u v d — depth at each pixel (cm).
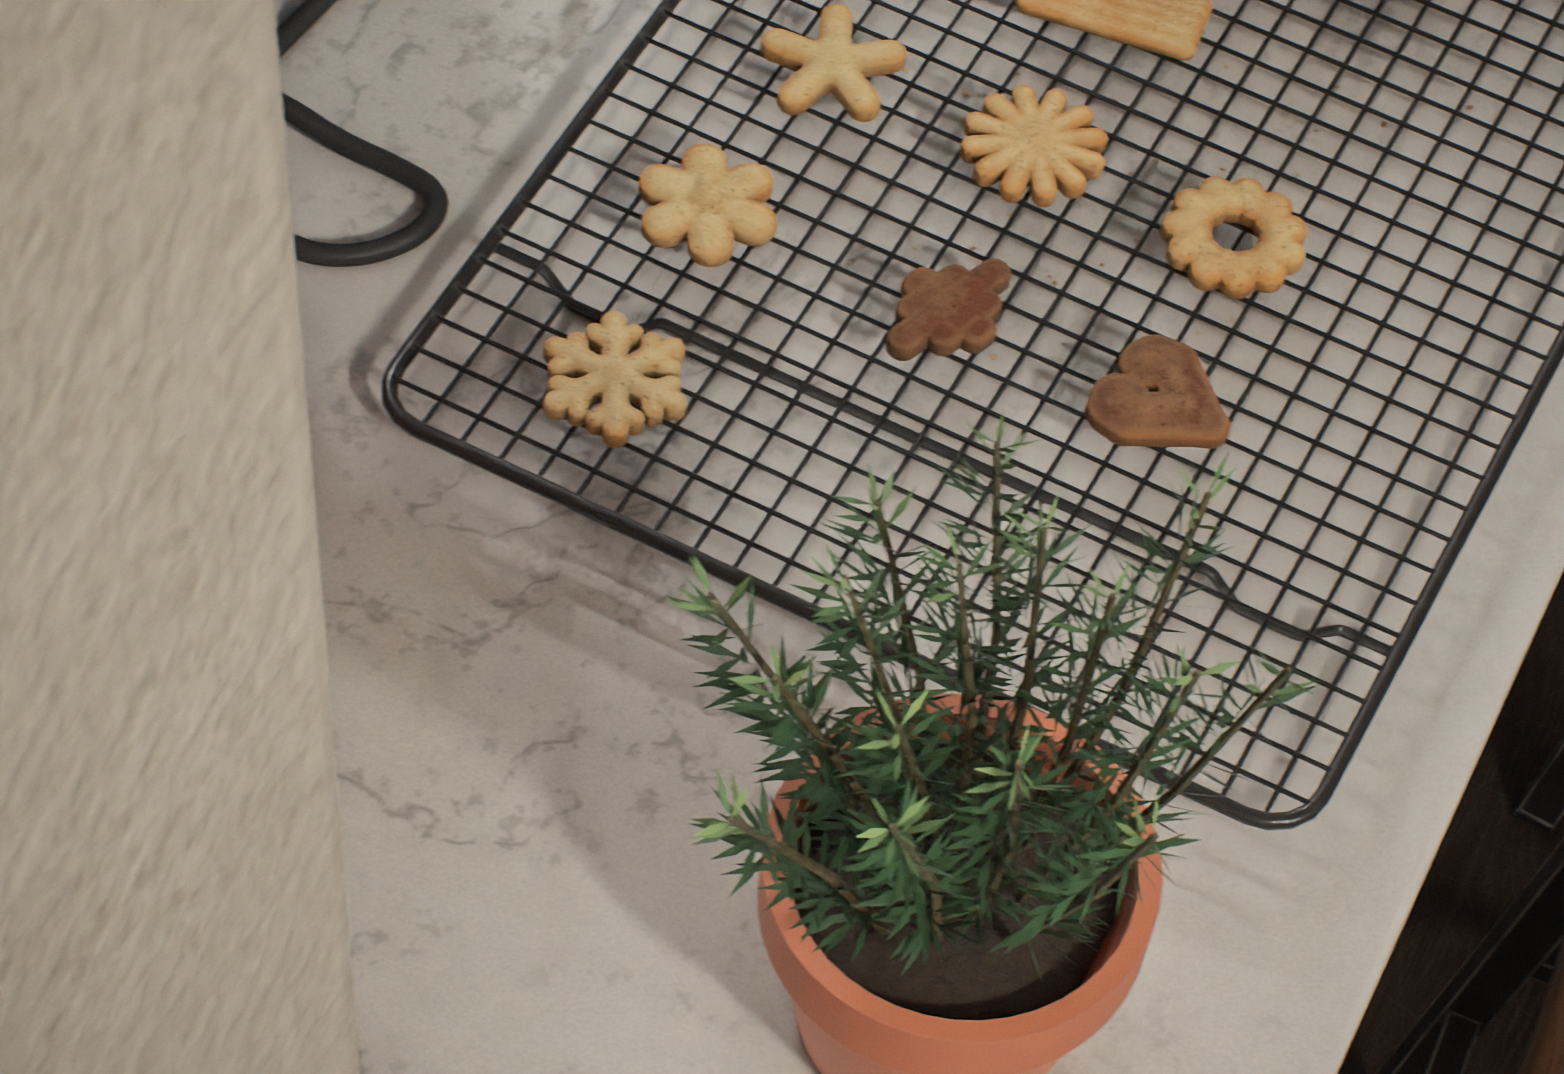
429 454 110.5
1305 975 103.0
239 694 72.6
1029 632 89.6
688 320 113.8
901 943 90.5
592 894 103.0
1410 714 107.8
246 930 80.0
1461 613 109.8
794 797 85.3
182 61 56.9
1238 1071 101.3
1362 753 107.0
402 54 118.8
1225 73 120.5
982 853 86.7
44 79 52.7
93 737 66.0
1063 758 89.9
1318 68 120.8
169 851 72.7
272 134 61.7
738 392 112.5
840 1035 93.4
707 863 103.7
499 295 113.9
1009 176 114.5
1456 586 110.3
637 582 108.6
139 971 74.2
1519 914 169.9
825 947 93.7
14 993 67.9
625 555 109.0
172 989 76.8
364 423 111.0
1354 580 110.2
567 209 115.8
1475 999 178.7
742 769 105.4
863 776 91.0
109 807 68.4
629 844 103.9
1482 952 176.4
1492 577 110.5
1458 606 109.9
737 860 103.8
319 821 81.6
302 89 117.7
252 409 66.4
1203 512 85.3
